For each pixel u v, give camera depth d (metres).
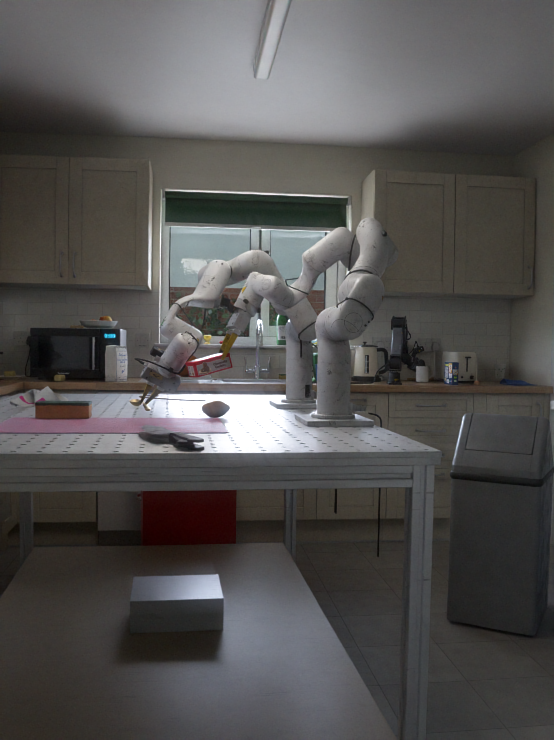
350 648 2.612
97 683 1.814
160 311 4.531
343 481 1.481
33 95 3.603
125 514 3.820
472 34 2.821
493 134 4.154
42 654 1.976
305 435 1.732
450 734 2.020
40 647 2.022
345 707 1.714
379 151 4.502
